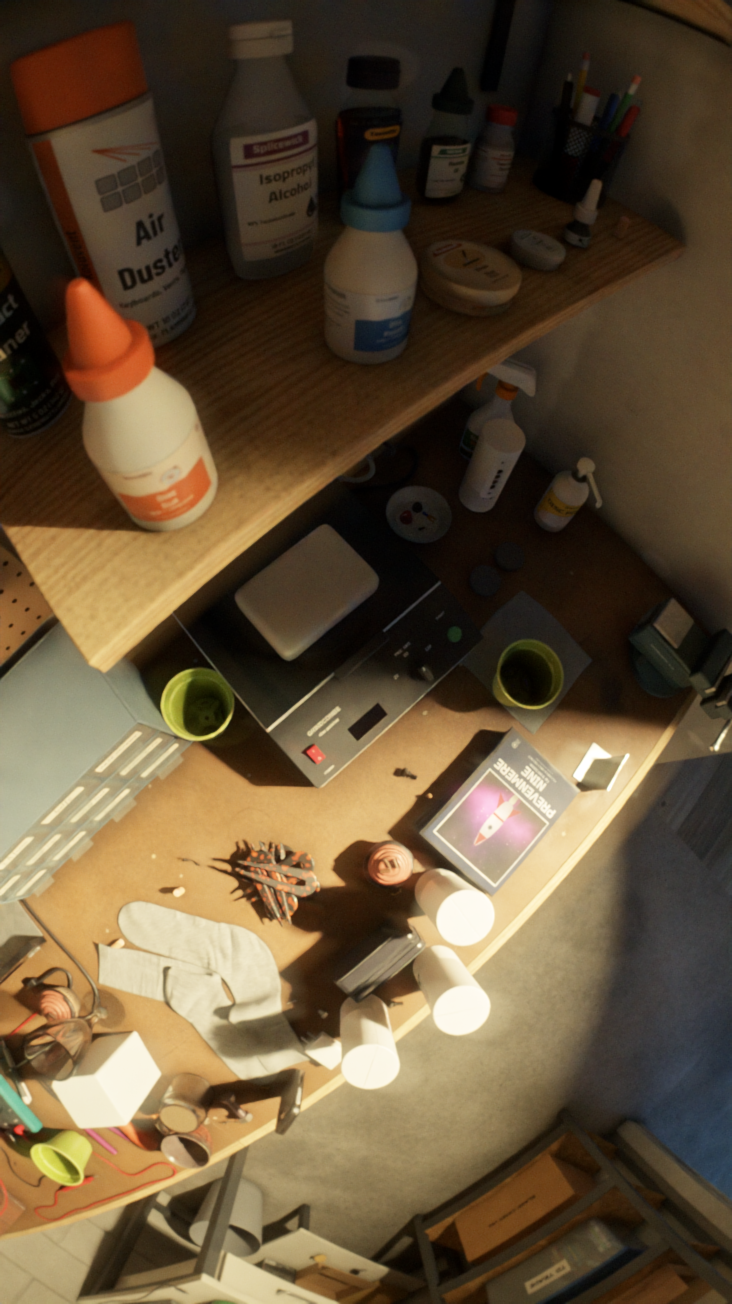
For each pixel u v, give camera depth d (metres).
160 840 0.648
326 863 0.654
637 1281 0.339
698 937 1.418
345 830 0.669
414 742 0.709
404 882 0.618
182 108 0.201
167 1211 0.877
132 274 0.216
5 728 0.472
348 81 0.202
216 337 0.278
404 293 0.229
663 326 0.494
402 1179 1.109
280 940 0.618
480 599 0.776
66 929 0.594
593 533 0.824
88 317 0.128
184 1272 0.474
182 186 0.261
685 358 0.503
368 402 0.266
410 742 0.708
